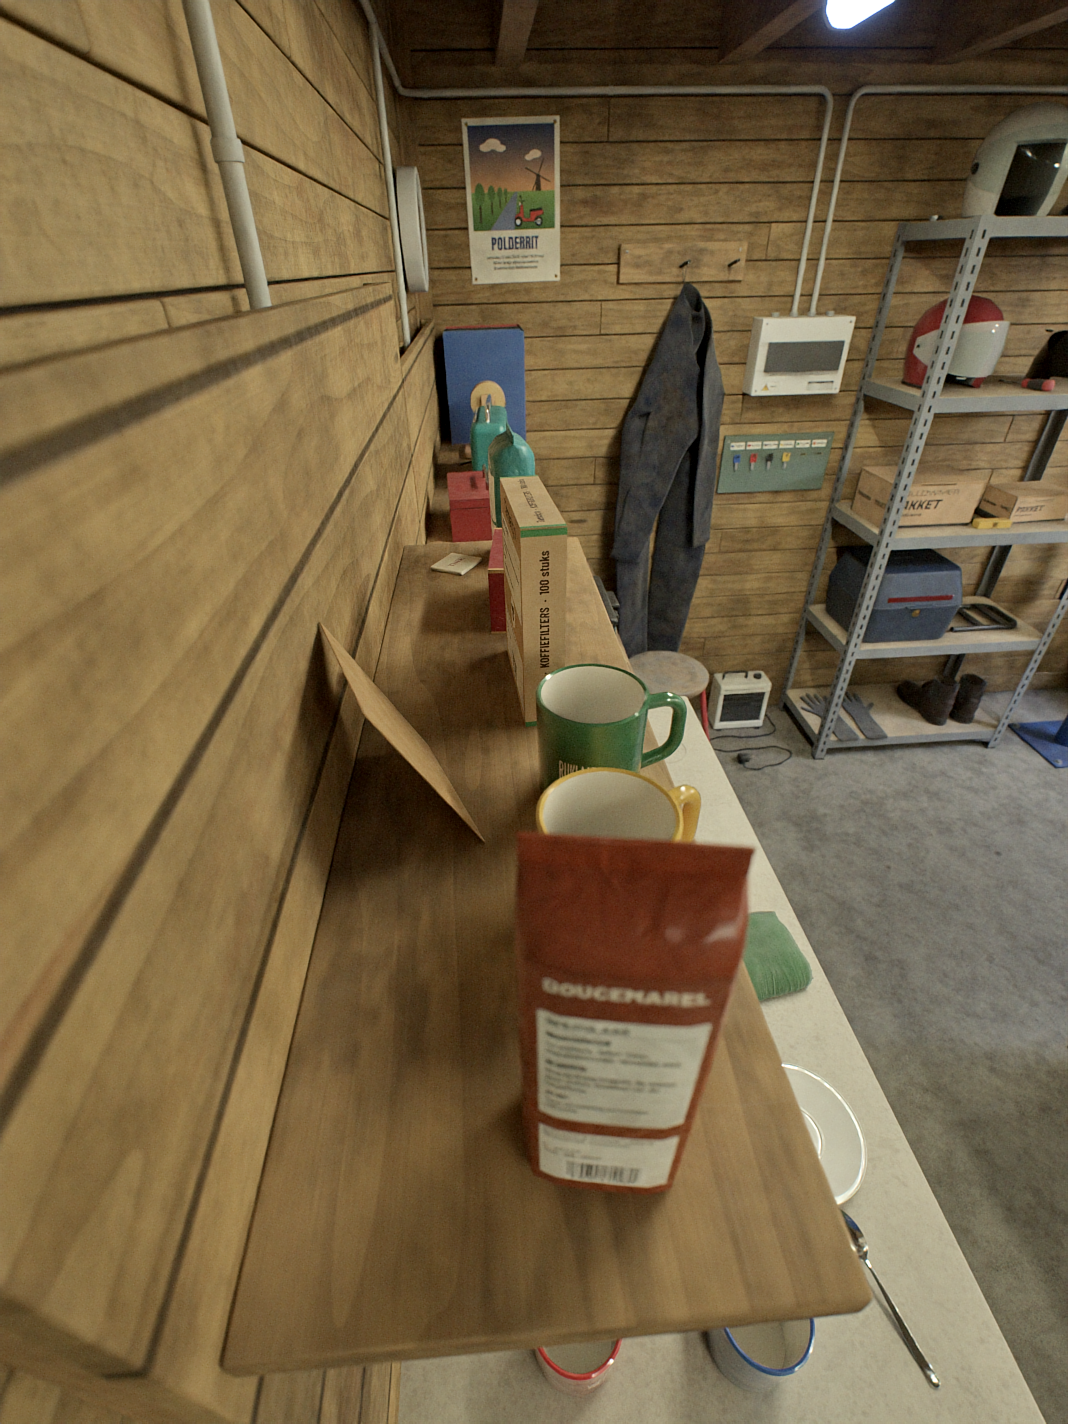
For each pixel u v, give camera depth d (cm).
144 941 21.2
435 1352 24.8
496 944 39.0
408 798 49.8
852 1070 78.3
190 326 28.7
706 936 18.3
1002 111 180.3
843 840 228.9
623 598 247.9
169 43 37.9
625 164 181.7
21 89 24.7
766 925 92.4
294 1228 27.6
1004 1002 178.1
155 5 36.3
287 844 36.0
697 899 18.7
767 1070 32.6
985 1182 143.5
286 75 63.4
